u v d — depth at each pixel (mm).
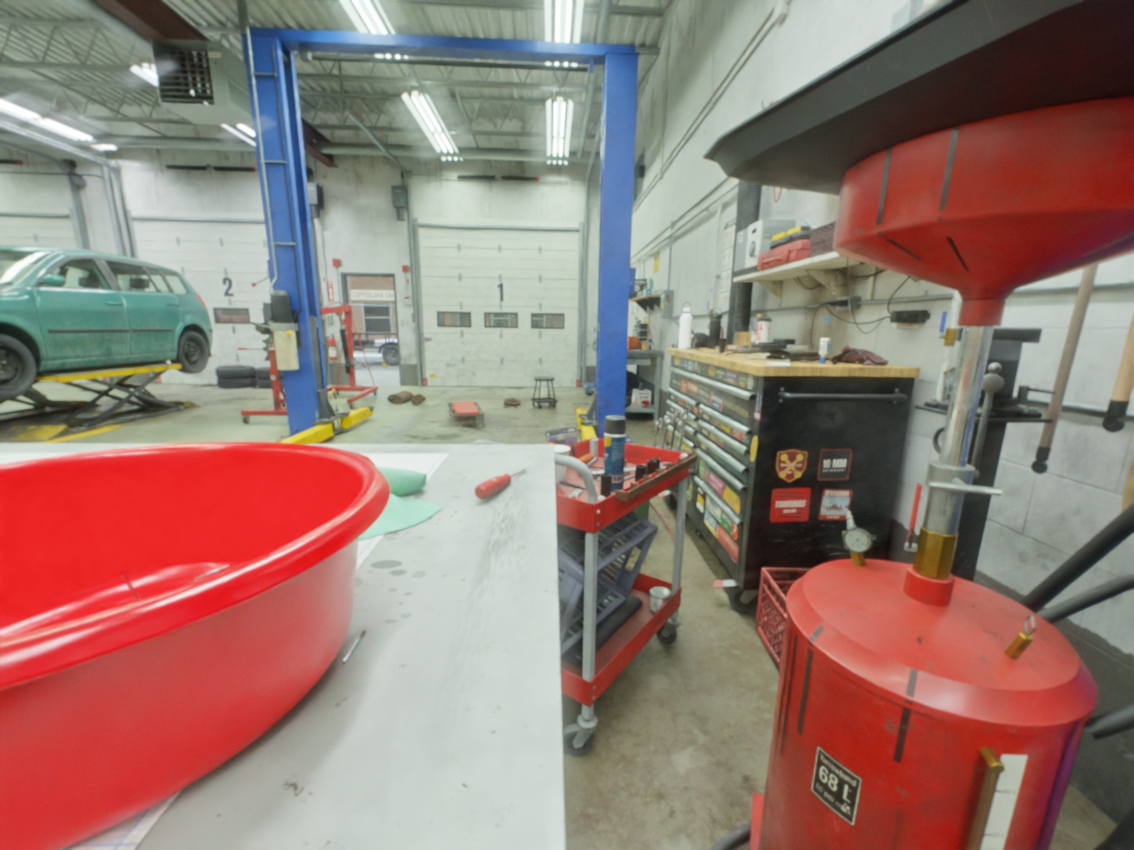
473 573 535
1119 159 448
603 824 1190
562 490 1461
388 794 282
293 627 305
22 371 4701
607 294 4873
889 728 637
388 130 7811
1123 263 1199
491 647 413
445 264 9006
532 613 462
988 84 439
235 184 8586
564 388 9508
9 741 209
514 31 6033
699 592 2242
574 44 4424
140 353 6030
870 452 1865
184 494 498
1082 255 538
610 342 4980
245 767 298
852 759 680
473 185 8793
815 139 591
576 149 8751
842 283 2353
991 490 638
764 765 1358
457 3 4687
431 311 9179
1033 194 475
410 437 5209
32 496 433
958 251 566
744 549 1951
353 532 316
